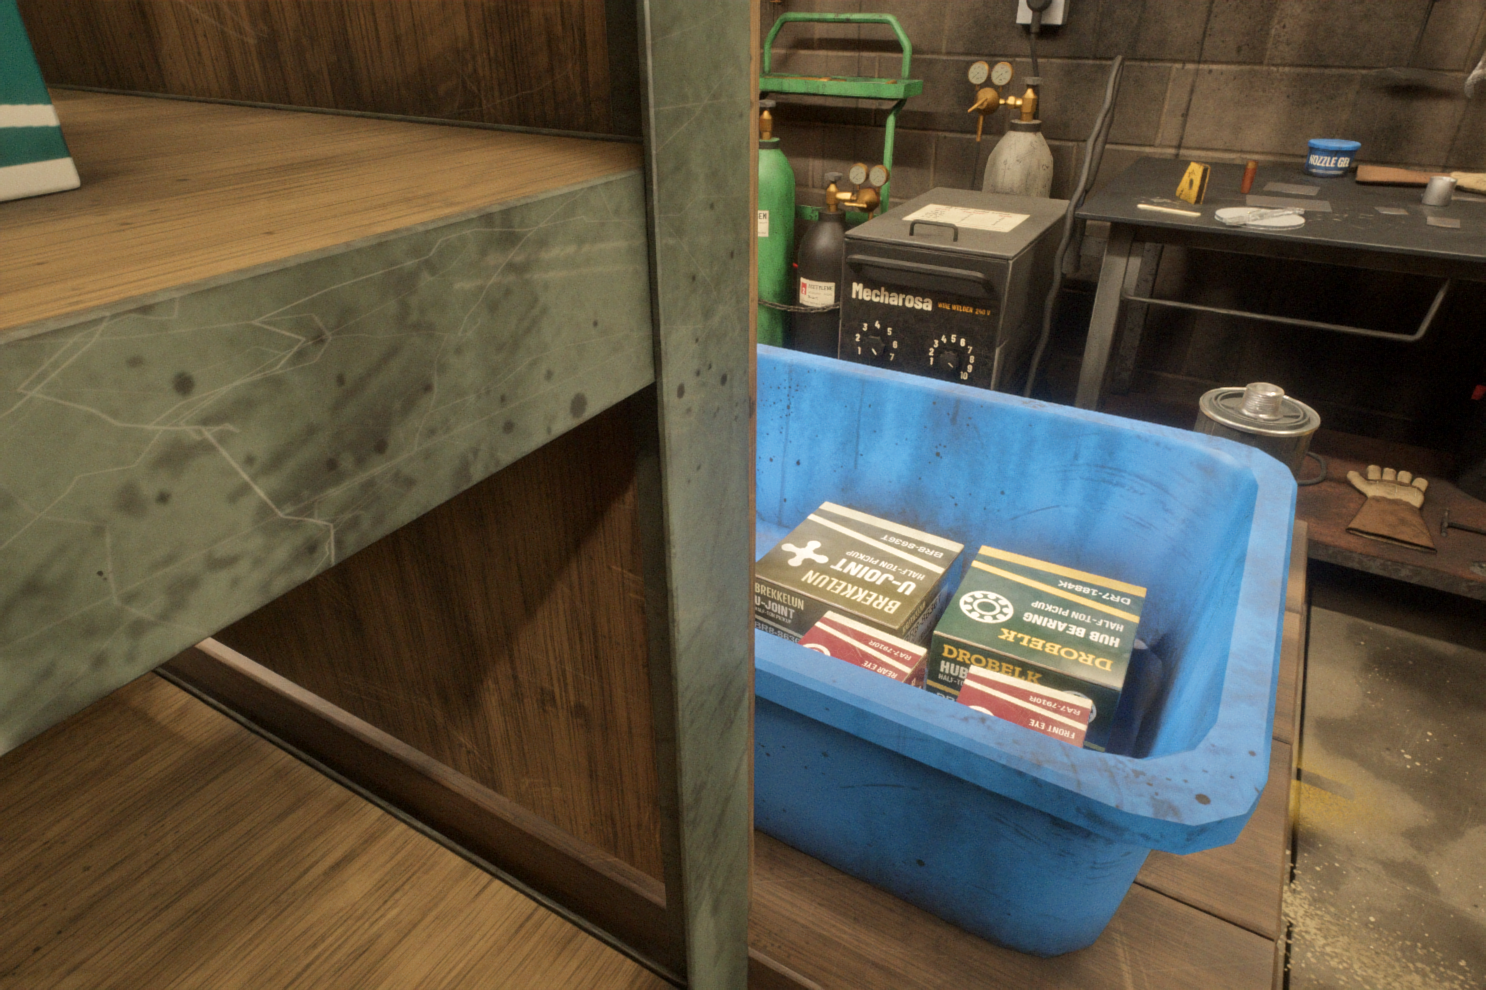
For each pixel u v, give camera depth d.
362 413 0.134
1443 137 2.065
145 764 0.491
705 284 0.202
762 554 0.697
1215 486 0.533
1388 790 1.590
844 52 2.681
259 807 0.465
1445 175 1.962
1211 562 0.530
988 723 0.336
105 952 0.395
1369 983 1.283
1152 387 2.639
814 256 2.581
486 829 0.502
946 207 2.202
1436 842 1.494
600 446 0.273
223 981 0.384
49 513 0.101
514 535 0.315
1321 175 2.068
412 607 0.374
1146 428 0.559
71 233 0.135
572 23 0.215
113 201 0.155
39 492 0.099
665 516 0.216
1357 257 1.625
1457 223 1.657
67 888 0.423
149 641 0.114
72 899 0.418
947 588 0.608
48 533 0.101
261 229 0.137
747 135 0.201
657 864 0.362
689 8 0.172
